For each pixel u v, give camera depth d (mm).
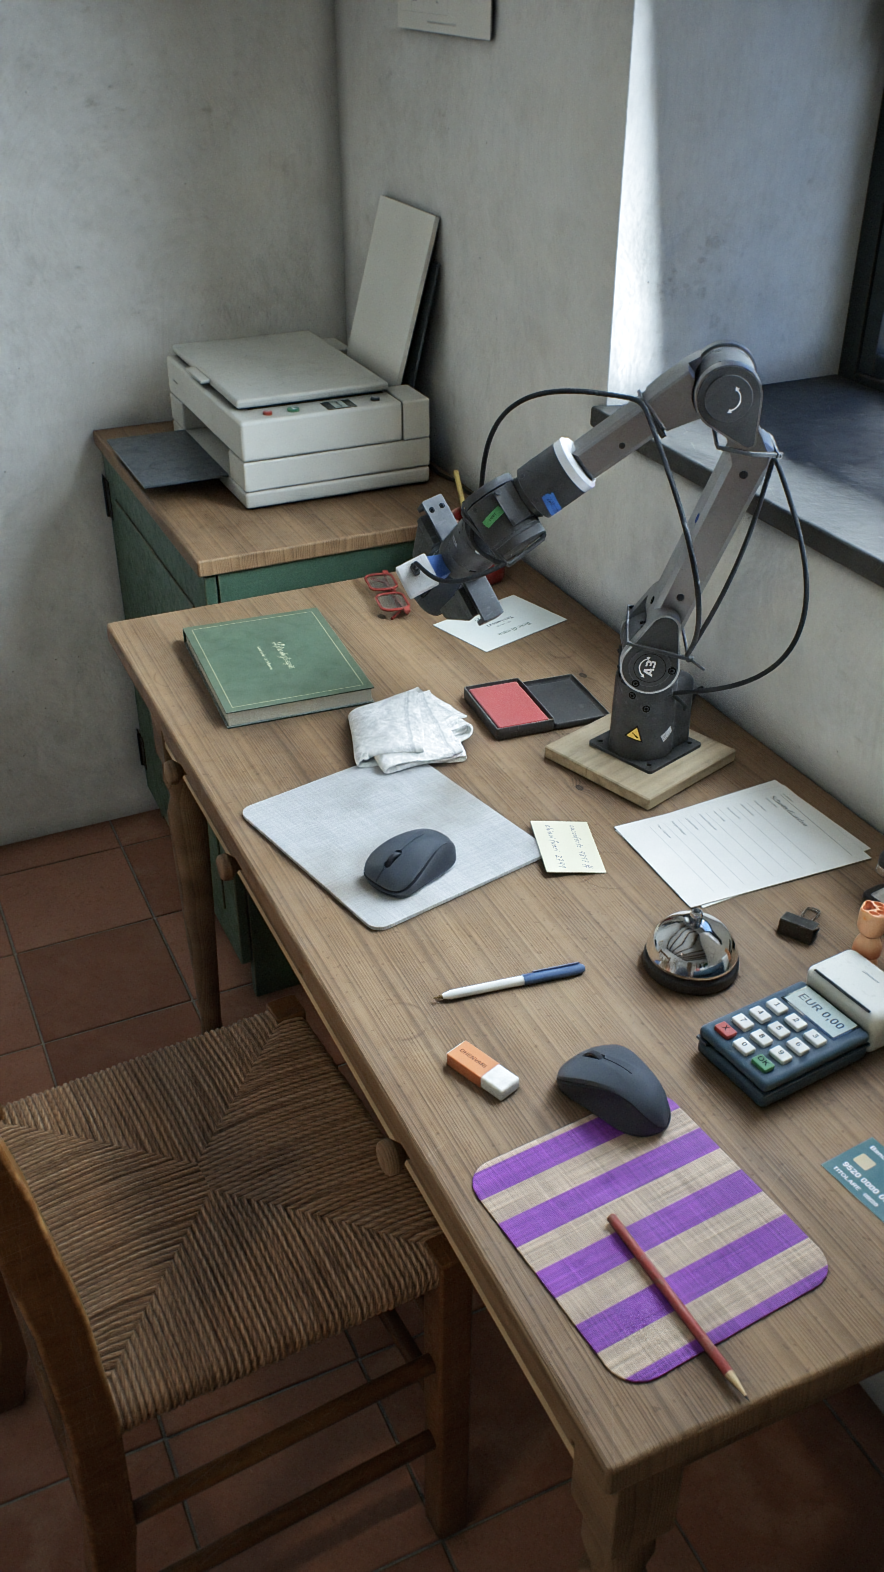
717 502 1322
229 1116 1441
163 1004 2284
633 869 1337
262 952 2257
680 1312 900
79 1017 2256
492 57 1784
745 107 1604
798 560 1439
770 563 1483
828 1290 924
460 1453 1456
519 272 1843
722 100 1587
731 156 1627
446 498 2069
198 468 2077
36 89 2073
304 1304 1250
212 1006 2107
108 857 2644
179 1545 1523
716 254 1683
